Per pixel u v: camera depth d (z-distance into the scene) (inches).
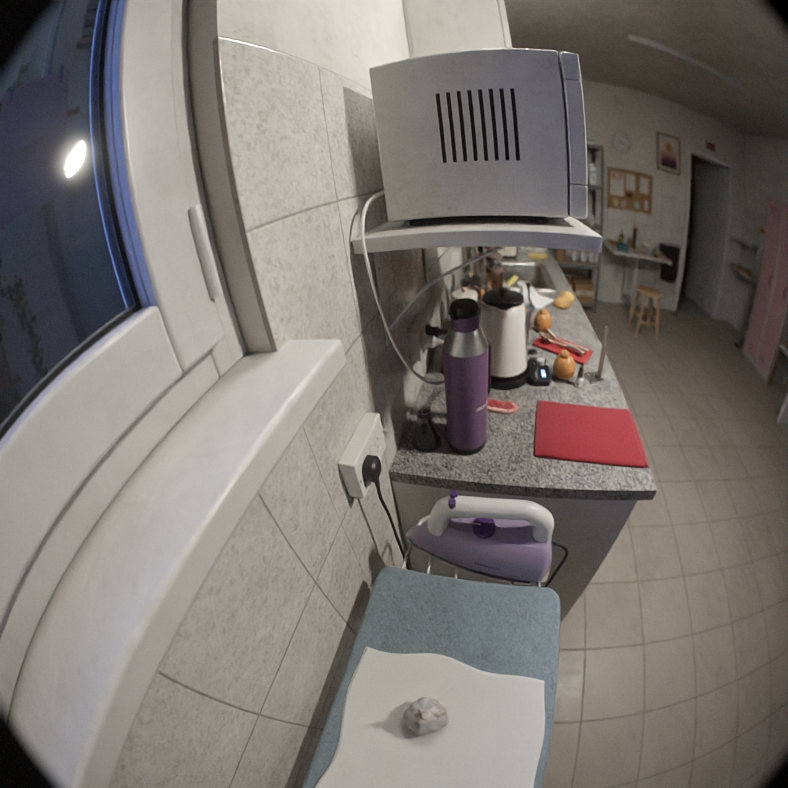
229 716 7.81
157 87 4.98
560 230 14.99
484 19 20.72
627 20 31.74
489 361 26.74
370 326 21.98
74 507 5.01
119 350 6.32
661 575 41.65
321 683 15.41
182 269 8.29
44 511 3.58
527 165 14.79
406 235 17.04
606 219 119.12
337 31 12.28
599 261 118.18
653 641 33.05
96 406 5.61
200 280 9.14
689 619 32.61
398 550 31.07
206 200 9.53
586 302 130.63
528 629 15.93
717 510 46.21
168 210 7.21
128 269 7.13
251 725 8.85
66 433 4.59
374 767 10.28
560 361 32.83
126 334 6.51
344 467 18.17
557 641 14.86
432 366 39.58
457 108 14.01
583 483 22.85
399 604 18.67
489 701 12.87
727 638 25.23
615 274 131.11
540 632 15.58
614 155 101.41
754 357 79.97
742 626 24.71
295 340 13.24
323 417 16.55
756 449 52.81
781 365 64.88
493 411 31.24
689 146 80.97
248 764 7.68
